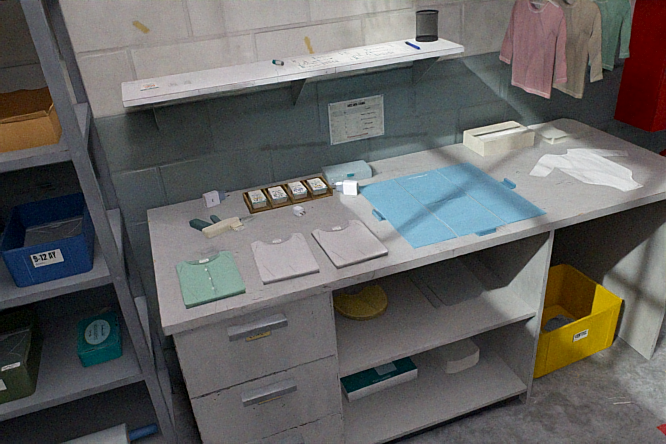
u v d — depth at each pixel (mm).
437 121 2237
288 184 1991
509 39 2023
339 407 1764
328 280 1513
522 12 1918
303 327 1564
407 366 2172
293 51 1909
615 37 1902
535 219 1719
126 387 2220
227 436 1653
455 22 2069
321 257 1616
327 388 1707
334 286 1517
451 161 2146
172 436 1902
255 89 1925
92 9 1647
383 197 1912
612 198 1801
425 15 1916
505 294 2029
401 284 2127
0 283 1559
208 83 1678
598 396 2165
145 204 1973
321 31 1912
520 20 1938
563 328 2179
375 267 1552
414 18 2007
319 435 1791
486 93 2258
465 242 1632
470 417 2120
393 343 1843
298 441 1729
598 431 2025
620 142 2192
